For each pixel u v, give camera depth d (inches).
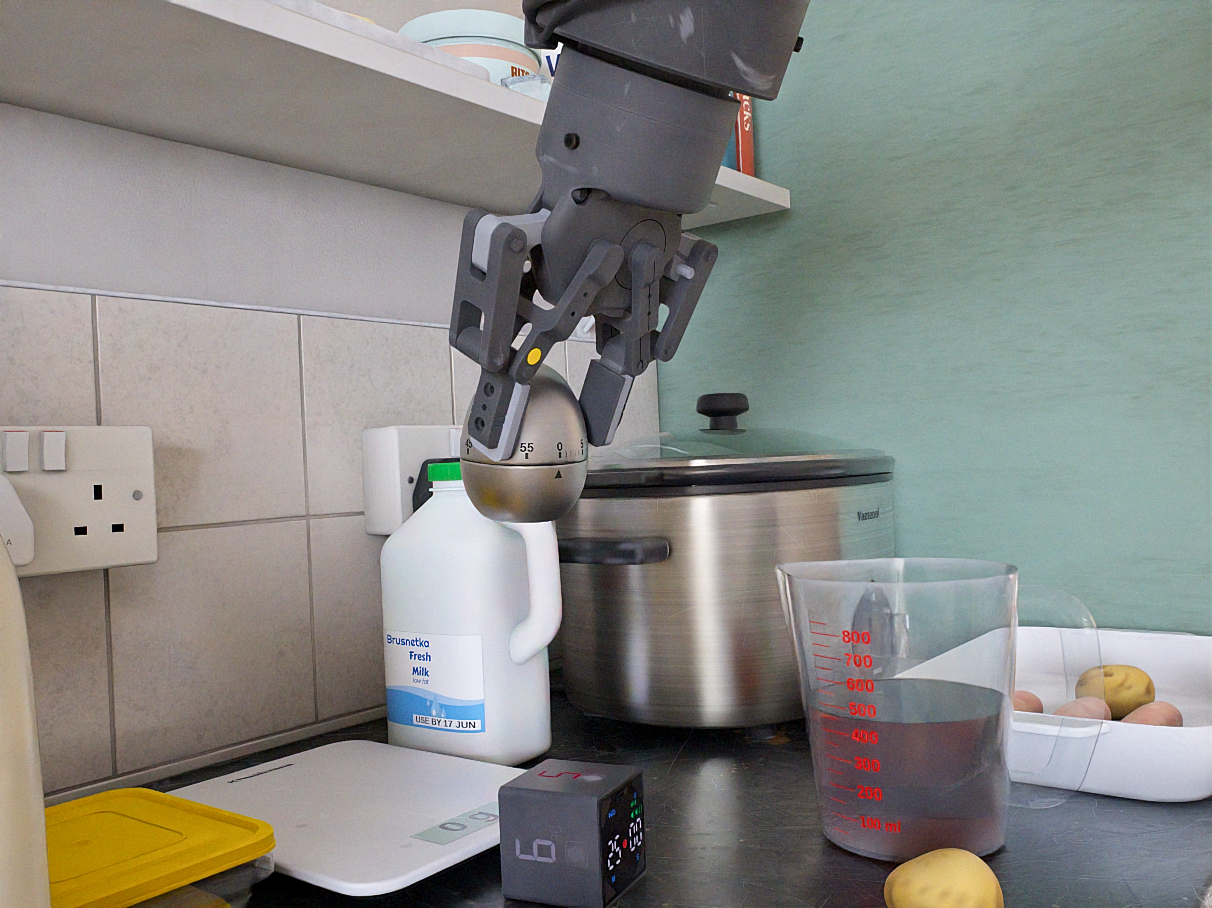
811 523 29.11
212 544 28.96
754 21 14.88
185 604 28.27
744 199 38.33
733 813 23.08
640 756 27.84
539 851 18.68
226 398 29.47
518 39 30.94
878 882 19.06
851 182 40.29
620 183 15.92
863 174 39.99
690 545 28.37
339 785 24.07
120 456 25.33
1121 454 34.72
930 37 38.29
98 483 24.89
